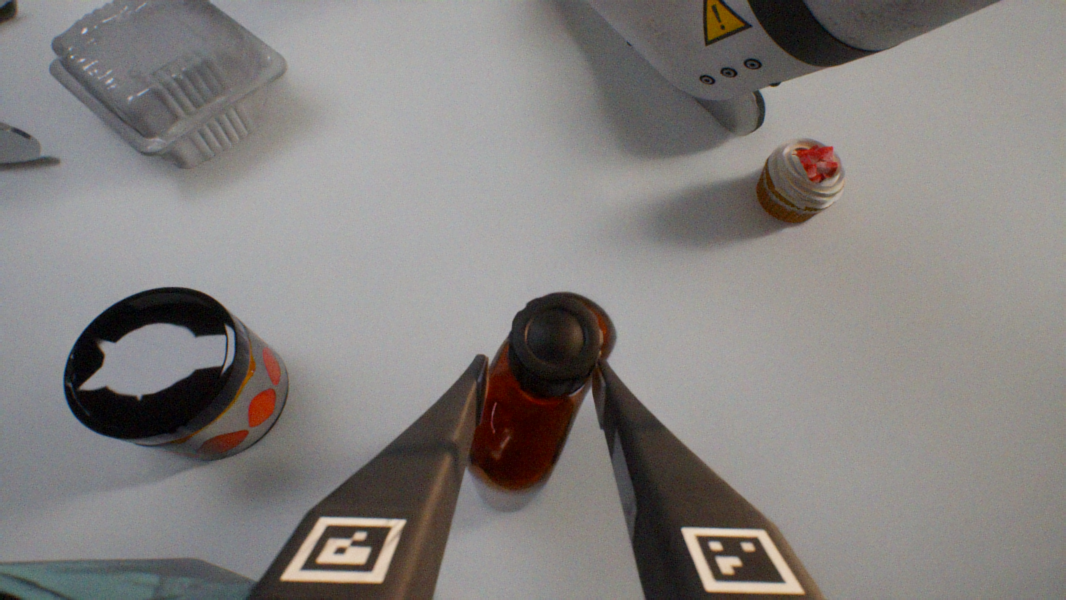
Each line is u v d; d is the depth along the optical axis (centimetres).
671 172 47.8
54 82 46.5
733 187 47.6
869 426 39.4
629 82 51.9
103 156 43.8
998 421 40.4
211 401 28.3
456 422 13.9
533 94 50.3
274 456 35.3
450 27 53.1
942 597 35.0
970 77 56.1
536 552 34.2
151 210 42.1
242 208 42.8
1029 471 39.0
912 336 42.8
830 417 39.5
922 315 43.7
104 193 42.4
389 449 12.2
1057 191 50.5
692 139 49.6
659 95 51.5
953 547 36.3
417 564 8.9
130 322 29.5
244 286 40.1
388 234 42.9
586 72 52.0
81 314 38.2
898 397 40.5
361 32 51.9
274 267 40.9
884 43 21.7
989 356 42.6
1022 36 59.6
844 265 45.1
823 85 53.9
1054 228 48.6
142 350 28.9
